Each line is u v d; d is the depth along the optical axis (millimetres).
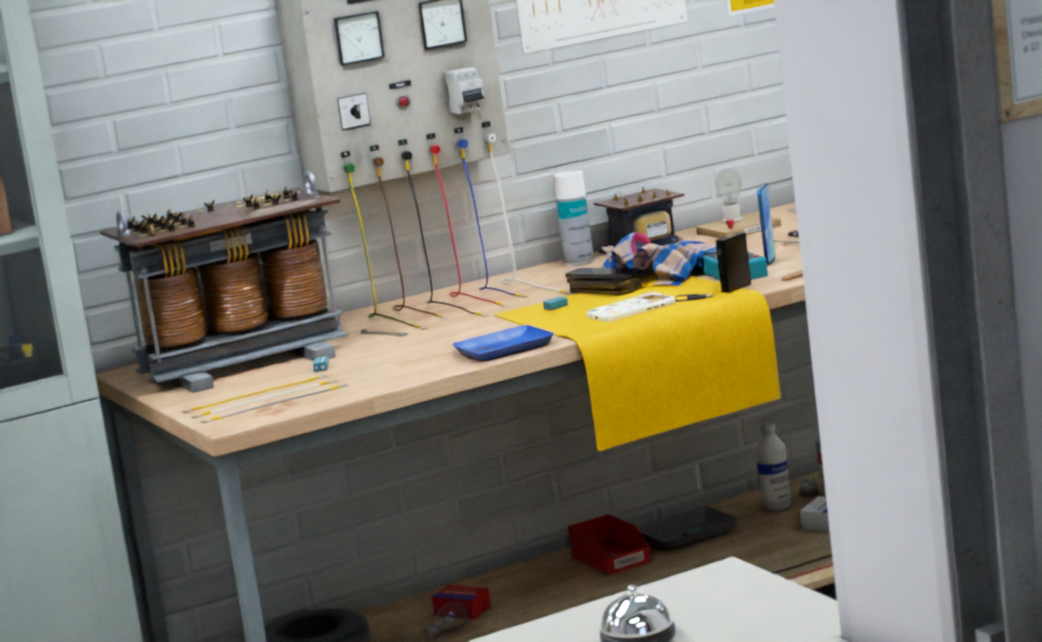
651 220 5069
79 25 4558
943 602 2330
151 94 4648
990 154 2158
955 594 2319
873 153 2262
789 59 2352
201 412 4259
